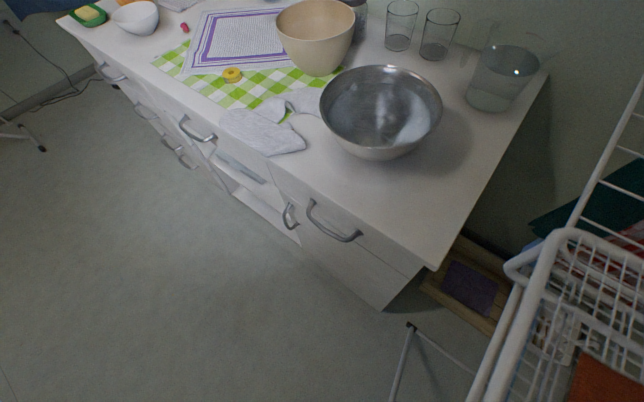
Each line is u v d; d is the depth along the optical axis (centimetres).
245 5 88.3
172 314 120.7
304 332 114.6
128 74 84.7
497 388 22.4
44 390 108.0
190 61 72.4
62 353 114.6
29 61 187.3
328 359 109.2
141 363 111.4
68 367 111.8
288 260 131.2
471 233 128.0
